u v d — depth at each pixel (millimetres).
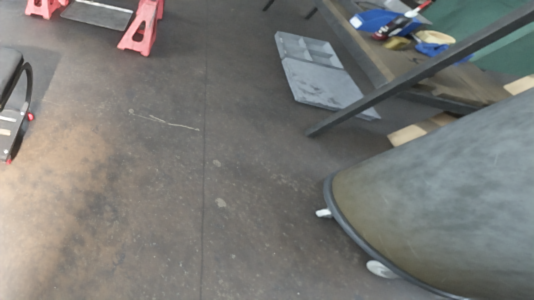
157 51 1575
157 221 833
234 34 1770
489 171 502
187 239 797
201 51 1594
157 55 1542
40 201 866
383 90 866
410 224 615
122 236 796
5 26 1728
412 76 796
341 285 724
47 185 909
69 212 843
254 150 1056
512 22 626
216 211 865
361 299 703
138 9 1899
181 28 1804
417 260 623
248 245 791
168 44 1640
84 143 1049
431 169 587
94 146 1040
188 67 1465
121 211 852
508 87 839
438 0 1481
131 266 738
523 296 521
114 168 970
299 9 2125
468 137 547
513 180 474
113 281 711
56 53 1516
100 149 1030
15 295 680
